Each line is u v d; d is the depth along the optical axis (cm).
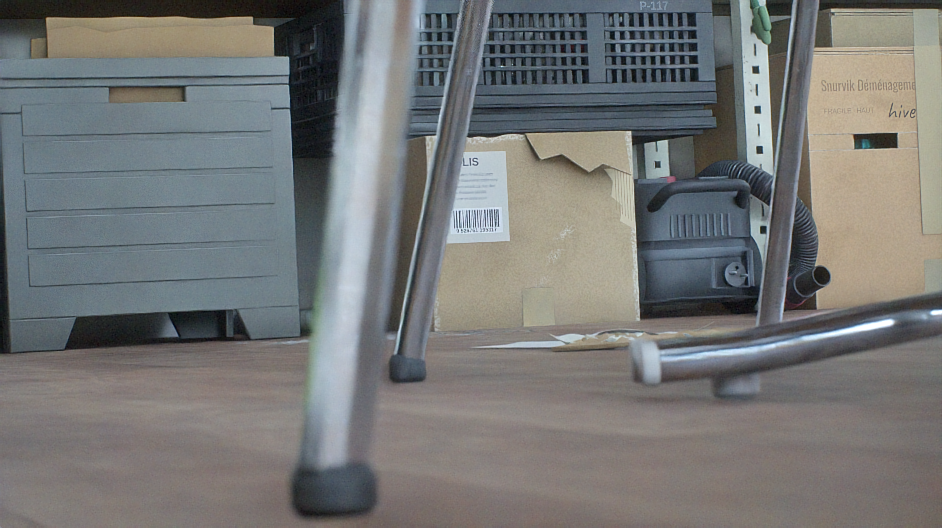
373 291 74.3
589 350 225.1
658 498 74.2
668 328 298.3
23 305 334.0
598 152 353.0
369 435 74.1
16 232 333.9
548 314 351.9
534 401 136.2
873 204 383.2
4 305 335.6
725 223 367.0
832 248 380.5
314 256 412.5
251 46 348.5
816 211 379.6
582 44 367.1
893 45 395.2
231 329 379.9
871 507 68.5
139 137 340.7
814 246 374.7
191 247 343.2
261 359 246.1
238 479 89.7
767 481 78.4
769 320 203.3
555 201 352.8
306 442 72.6
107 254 338.4
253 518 73.9
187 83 343.5
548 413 123.5
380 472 89.8
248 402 151.7
